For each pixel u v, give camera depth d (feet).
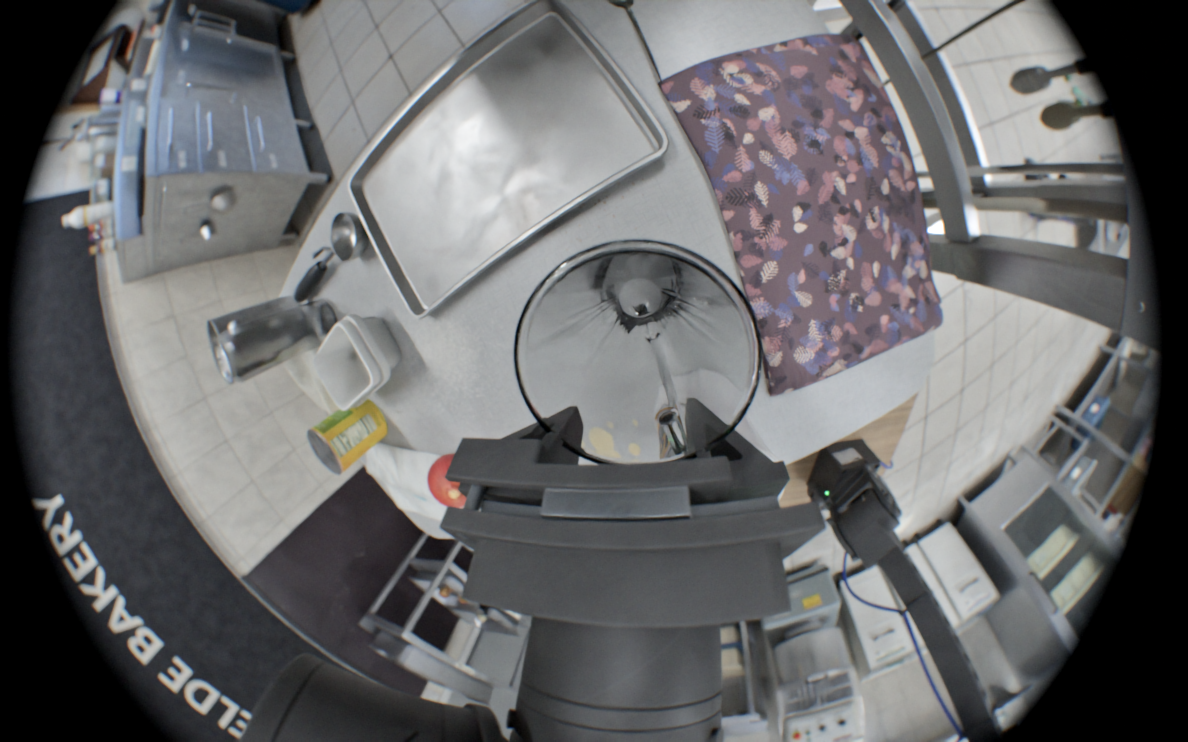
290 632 1.494
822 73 0.458
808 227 0.635
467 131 0.729
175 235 1.416
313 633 1.750
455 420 1.121
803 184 0.599
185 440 1.498
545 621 0.181
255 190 2.212
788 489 1.356
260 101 1.989
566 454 0.371
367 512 3.554
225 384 2.273
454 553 3.176
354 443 1.029
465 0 2.166
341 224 0.872
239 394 2.442
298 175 2.678
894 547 0.598
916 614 0.365
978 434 2.501
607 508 0.229
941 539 2.764
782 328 0.726
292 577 2.006
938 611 0.299
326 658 1.628
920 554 2.932
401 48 2.508
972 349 2.229
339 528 3.010
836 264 0.645
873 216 0.567
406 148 0.775
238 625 0.989
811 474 1.281
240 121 1.688
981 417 2.410
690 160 0.665
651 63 0.583
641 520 0.220
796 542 0.181
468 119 0.714
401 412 1.187
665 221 0.735
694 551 0.185
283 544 2.154
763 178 0.620
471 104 0.696
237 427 2.268
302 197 3.613
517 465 0.273
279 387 3.085
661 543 0.187
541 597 0.177
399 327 1.026
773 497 0.210
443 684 1.879
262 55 1.854
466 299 0.926
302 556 2.297
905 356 0.676
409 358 1.065
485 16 2.257
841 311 0.682
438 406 1.116
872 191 0.544
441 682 1.883
